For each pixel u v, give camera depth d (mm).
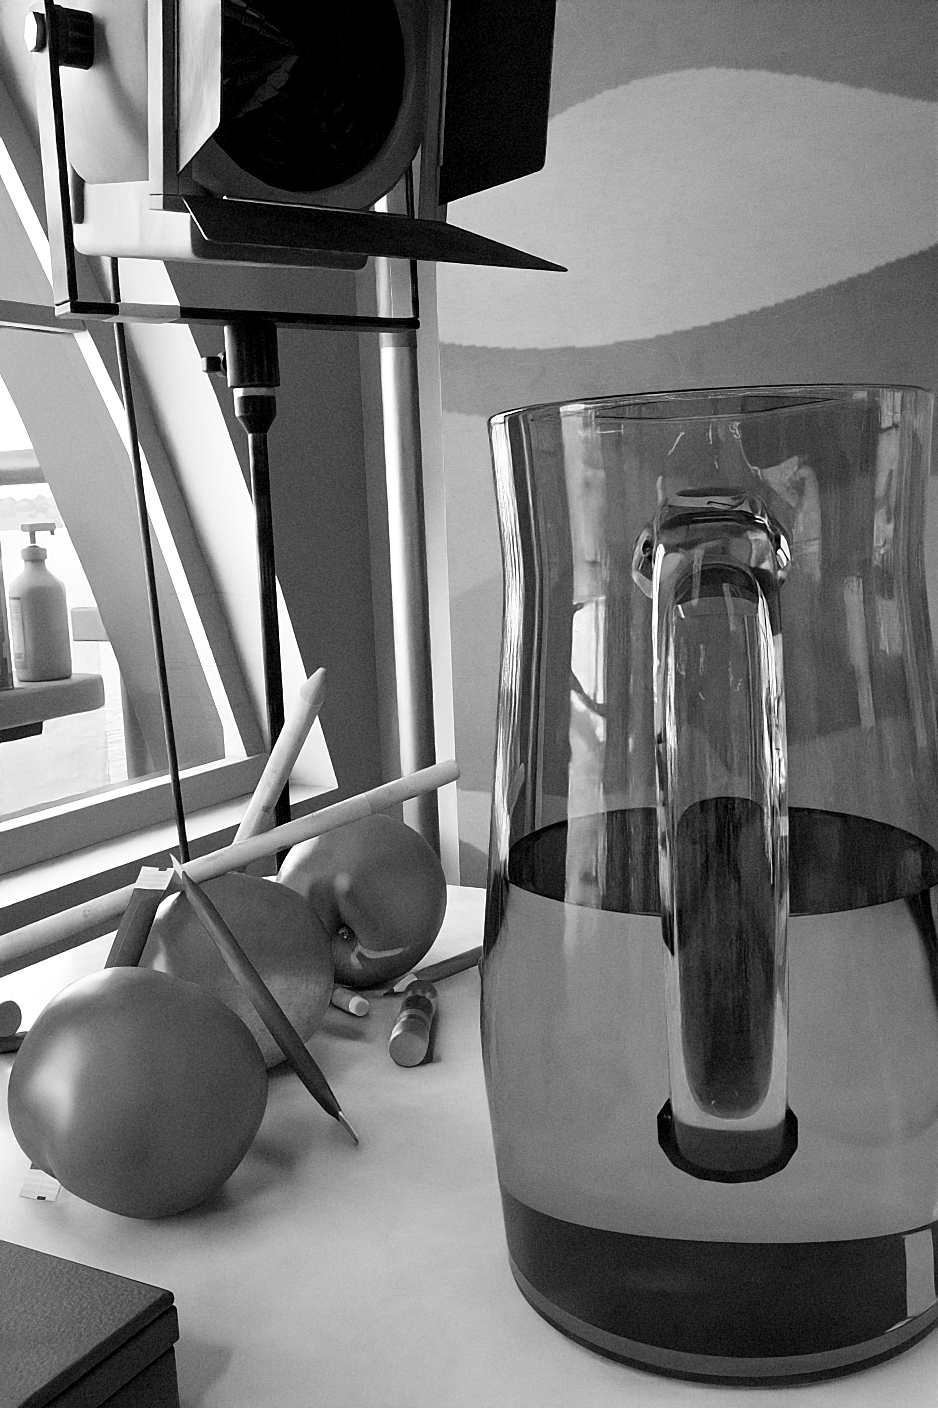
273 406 894
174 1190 357
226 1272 349
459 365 1355
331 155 834
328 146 828
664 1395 292
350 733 1738
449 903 665
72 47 795
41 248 1408
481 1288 336
